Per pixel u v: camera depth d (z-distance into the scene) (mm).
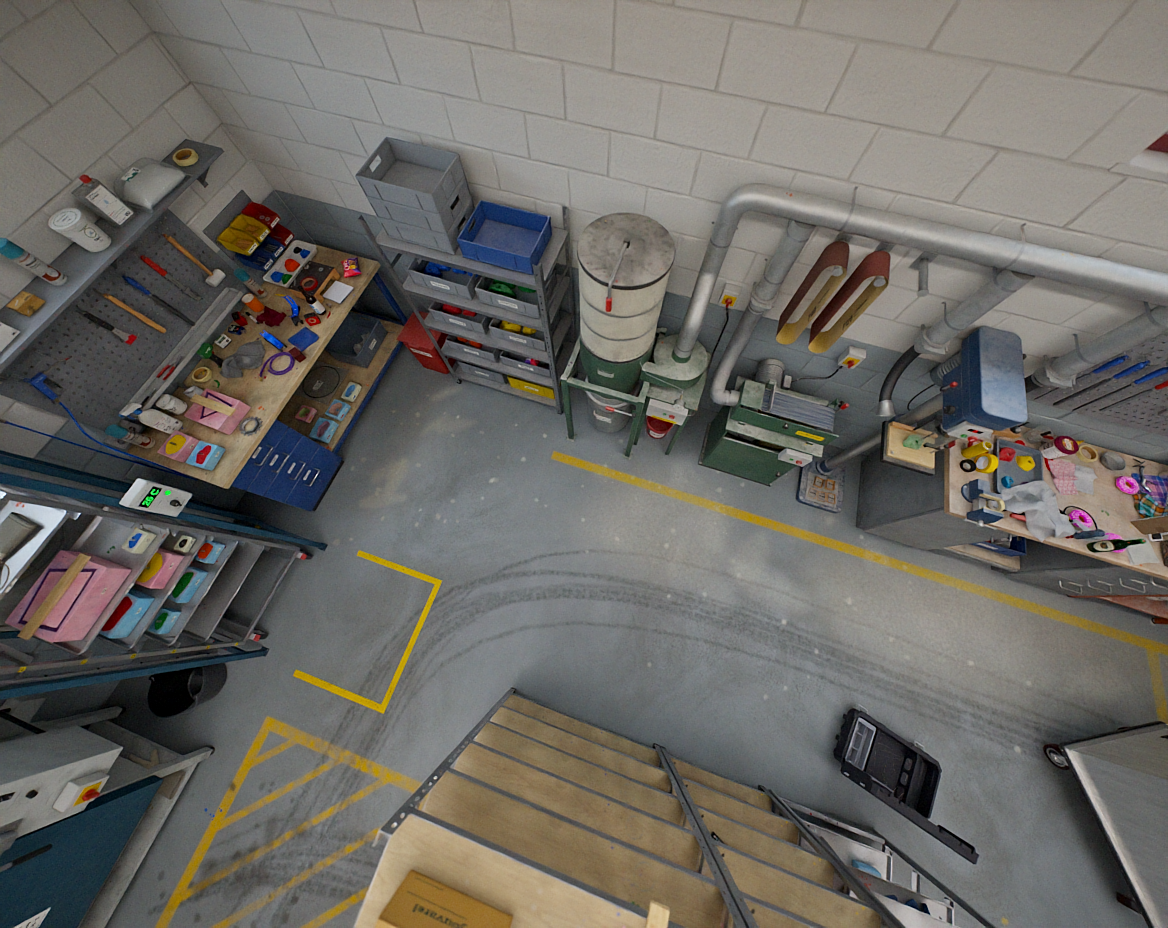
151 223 1972
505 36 1507
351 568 2950
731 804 2084
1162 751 2200
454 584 2911
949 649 2768
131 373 2240
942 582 2929
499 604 2863
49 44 1677
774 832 2043
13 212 1714
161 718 2602
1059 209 1438
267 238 2655
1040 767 2524
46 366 1922
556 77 1574
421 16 1536
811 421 2352
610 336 2027
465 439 3330
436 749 2547
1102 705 2649
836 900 1488
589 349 2241
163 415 2275
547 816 1339
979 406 1756
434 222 1950
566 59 1510
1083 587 2612
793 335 2216
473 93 1728
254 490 2485
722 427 2814
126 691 2657
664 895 1268
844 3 1169
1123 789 2148
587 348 2244
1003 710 2636
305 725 2591
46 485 1461
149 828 2304
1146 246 1456
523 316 2391
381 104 1907
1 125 1624
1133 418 2105
